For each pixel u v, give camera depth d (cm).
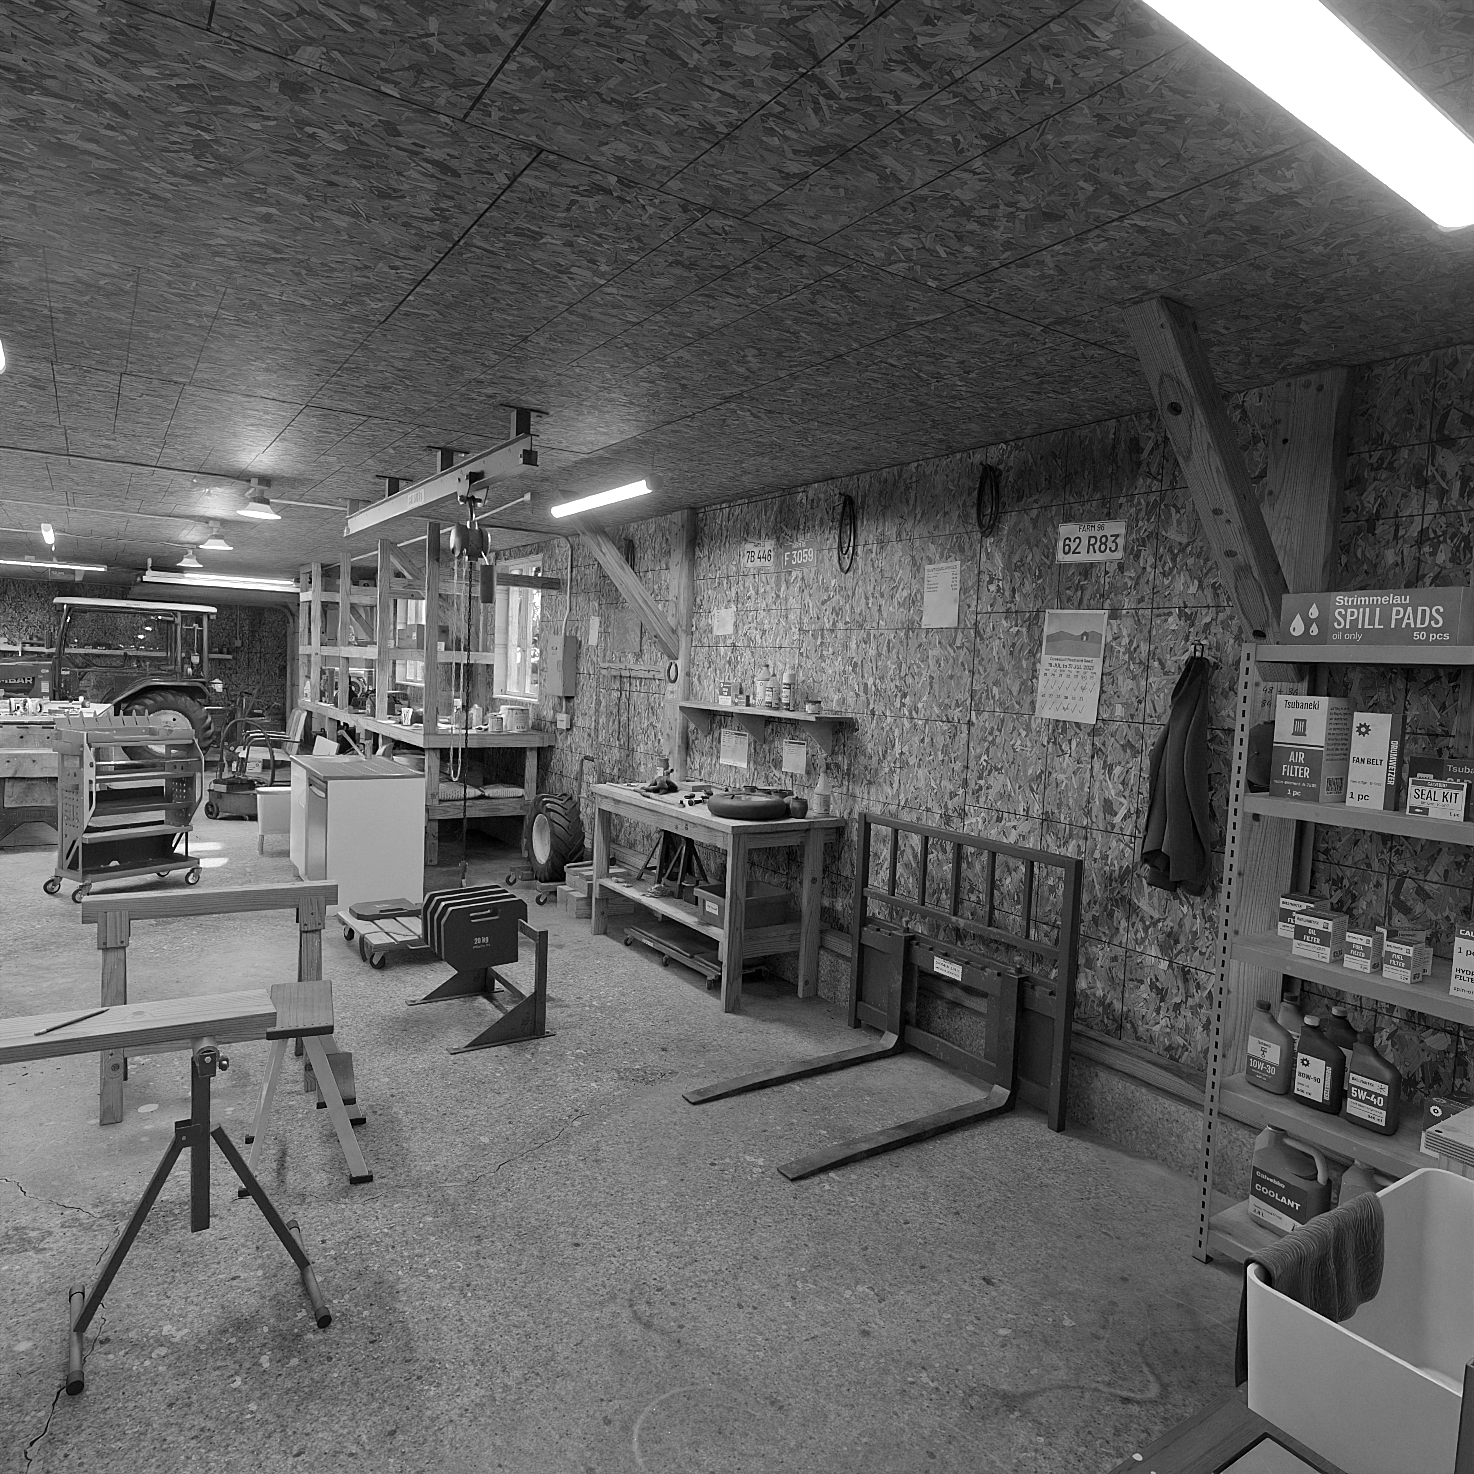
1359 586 285.0
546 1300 241.9
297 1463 190.2
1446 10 136.5
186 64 162.6
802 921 473.5
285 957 500.7
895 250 221.6
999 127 170.4
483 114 173.5
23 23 153.7
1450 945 266.2
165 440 466.1
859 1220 283.5
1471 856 262.1
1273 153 174.7
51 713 799.9
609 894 565.1
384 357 319.7
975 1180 309.0
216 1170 294.9
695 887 482.9
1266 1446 105.7
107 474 569.7
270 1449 193.3
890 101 164.1
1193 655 328.0
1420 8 136.3
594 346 298.7
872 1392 215.9
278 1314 232.5
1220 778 320.3
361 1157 291.3
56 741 591.4
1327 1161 284.1
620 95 165.9
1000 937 365.9
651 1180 300.3
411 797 602.5
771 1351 227.4
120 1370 212.4
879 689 458.5
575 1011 442.1
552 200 205.0
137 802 642.9
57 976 457.6
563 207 207.9
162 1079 354.7
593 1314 237.5
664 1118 341.8
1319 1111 254.0
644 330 282.4
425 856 733.8
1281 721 260.1
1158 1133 326.2
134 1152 303.2
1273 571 278.9
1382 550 279.9
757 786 519.6
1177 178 184.8
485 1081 365.1
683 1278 253.0
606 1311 238.8
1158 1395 218.8
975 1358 228.1
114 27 153.7
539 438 427.0
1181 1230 285.8
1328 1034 266.1
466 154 187.8
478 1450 195.3
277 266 247.1
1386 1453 109.1
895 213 203.8
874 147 178.7
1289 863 296.0
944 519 423.3
